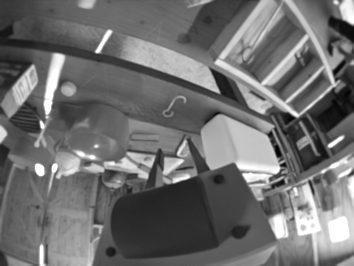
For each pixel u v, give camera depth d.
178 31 0.219
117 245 0.050
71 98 0.284
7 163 1.539
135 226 0.052
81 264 1.330
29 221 1.310
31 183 1.655
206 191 0.074
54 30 0.669
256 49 0.234
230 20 0.194
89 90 0.273
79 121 0.265
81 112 0.287
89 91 0.275
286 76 0.283
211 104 0.331
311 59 0.229
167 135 0.428
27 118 0.293
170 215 0.052
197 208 0.050
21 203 1.385
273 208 1.616
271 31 0.199
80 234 1.647
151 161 0.540
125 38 0.830
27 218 1.317
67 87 0.242
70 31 0.710
